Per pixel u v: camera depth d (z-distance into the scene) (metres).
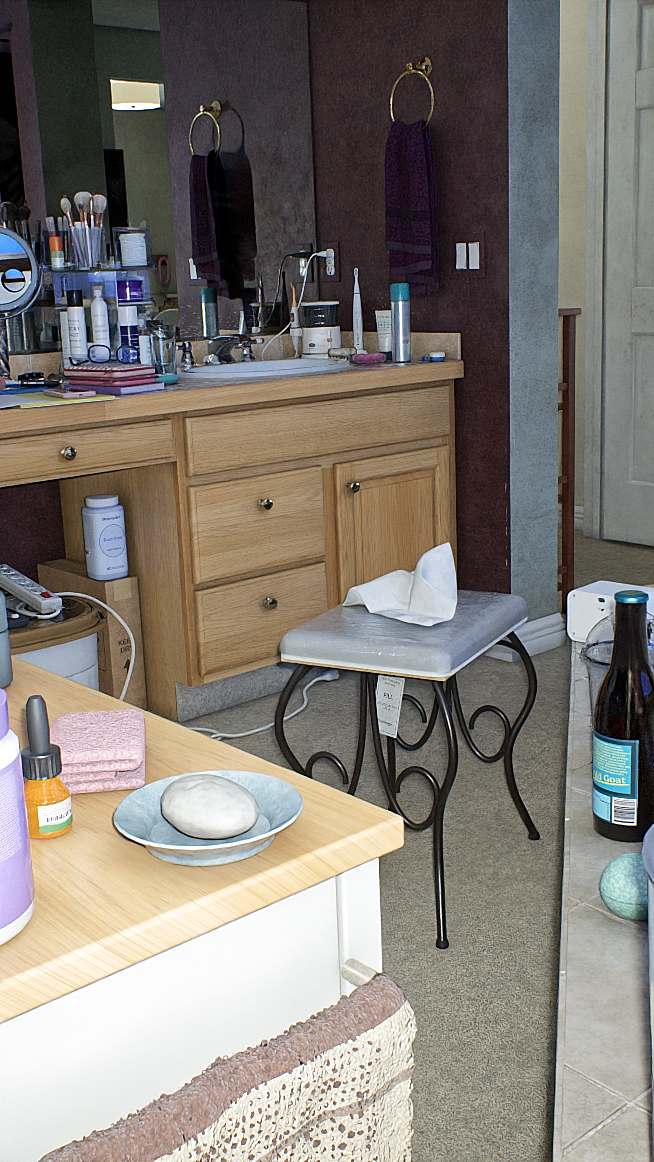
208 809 0.751
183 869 0.754
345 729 3.086
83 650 2.967
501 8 3.196
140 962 0.717
